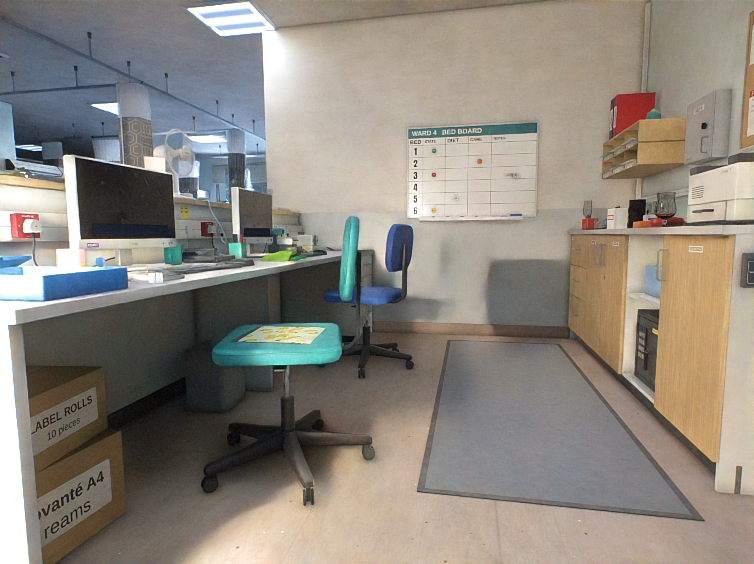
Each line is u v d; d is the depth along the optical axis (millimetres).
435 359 3273
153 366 2317
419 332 4141
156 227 1989
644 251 2467
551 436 2009
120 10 3778
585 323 3301
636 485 1615
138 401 2258
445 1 3664
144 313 2247
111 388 2046
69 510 1291
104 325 2001
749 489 1556
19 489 915
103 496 1401
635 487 1602
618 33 3596
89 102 6365
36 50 4579
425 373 2945
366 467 1759
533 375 2876
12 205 1591
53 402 1252
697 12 2776
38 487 1203
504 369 3007
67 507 1285
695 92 2787
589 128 3705
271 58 4151
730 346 1523
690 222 1875
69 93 5960
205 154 10488
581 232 3369
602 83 3654
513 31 3741
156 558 1269
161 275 1338
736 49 2361
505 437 2002
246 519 1441
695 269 1710
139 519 1445
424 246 4058
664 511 1463
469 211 3938
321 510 1486
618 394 2540
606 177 3553
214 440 1999
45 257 1718
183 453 1881
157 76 5345
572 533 1365
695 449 1833
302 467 1564
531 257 3893
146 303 2260
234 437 1944
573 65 3681
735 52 2370
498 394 2539
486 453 1857
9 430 904
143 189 1913
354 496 1565
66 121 7407
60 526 1266
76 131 8116
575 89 3696
